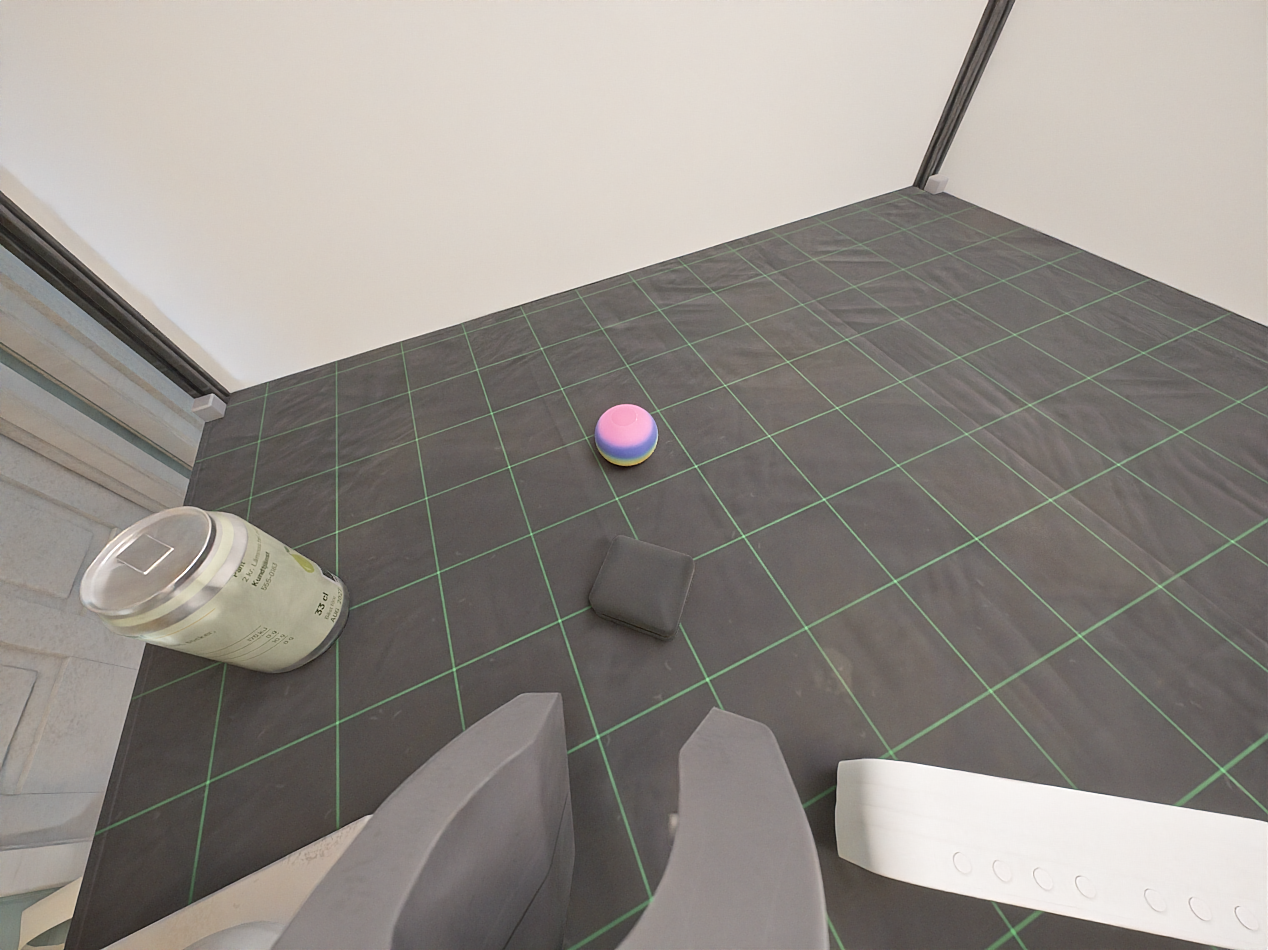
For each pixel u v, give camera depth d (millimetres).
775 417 375
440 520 337
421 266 440
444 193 403
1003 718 232
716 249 559
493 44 344
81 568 988
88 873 222
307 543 333
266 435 410
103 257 341
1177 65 390
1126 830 154
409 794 87
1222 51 367
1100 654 247
